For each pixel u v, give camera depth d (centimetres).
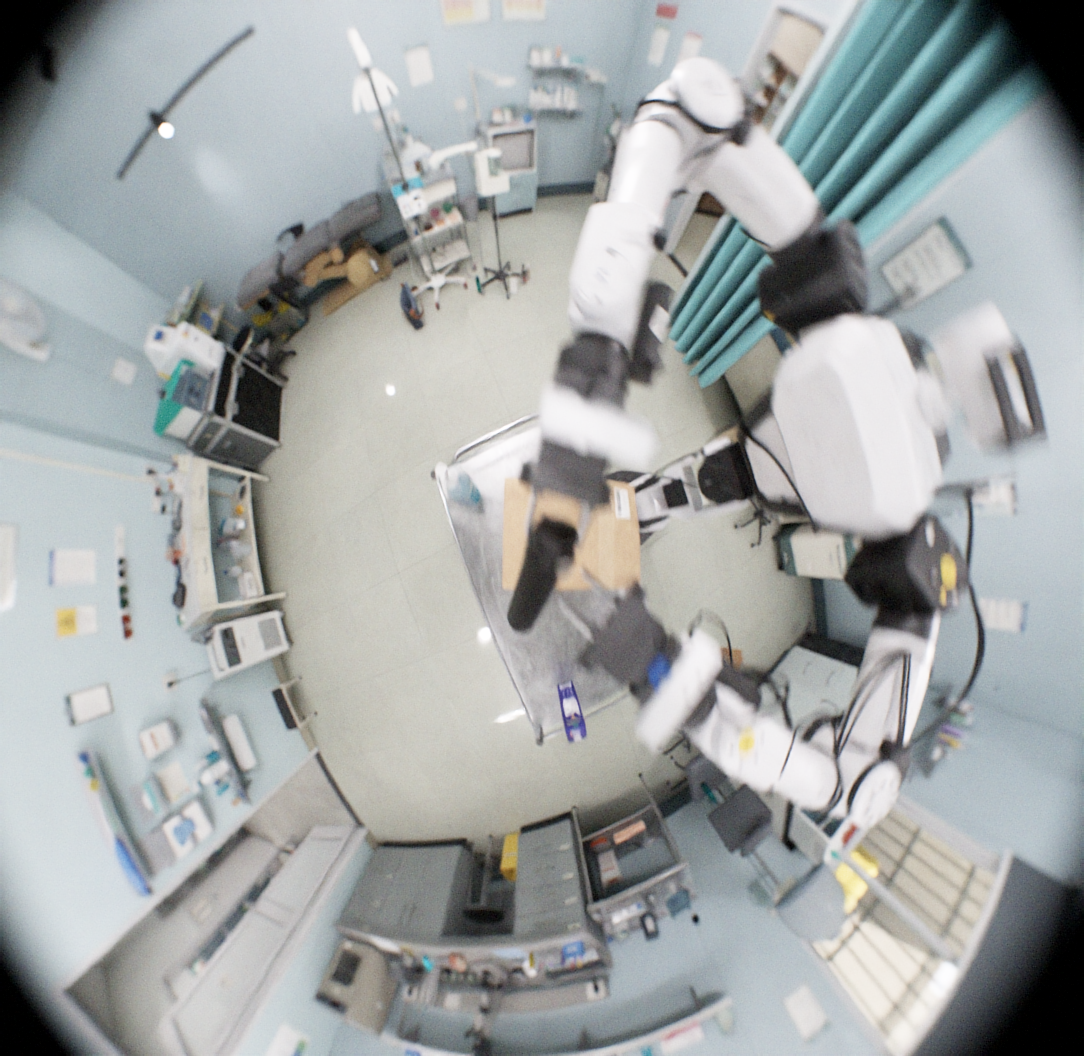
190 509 66.5
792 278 13.4
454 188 90.2
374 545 143.5
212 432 83.8
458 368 152.4
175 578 57.9
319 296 160.5
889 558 10.0
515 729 135.2
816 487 18.5
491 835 125.7
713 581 142.2
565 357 19.0
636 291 13.5
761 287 18.2
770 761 11.1
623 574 57.2
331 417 150.5
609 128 94.3
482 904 73.8
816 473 18.1
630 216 10.9
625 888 78.1
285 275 95.4
